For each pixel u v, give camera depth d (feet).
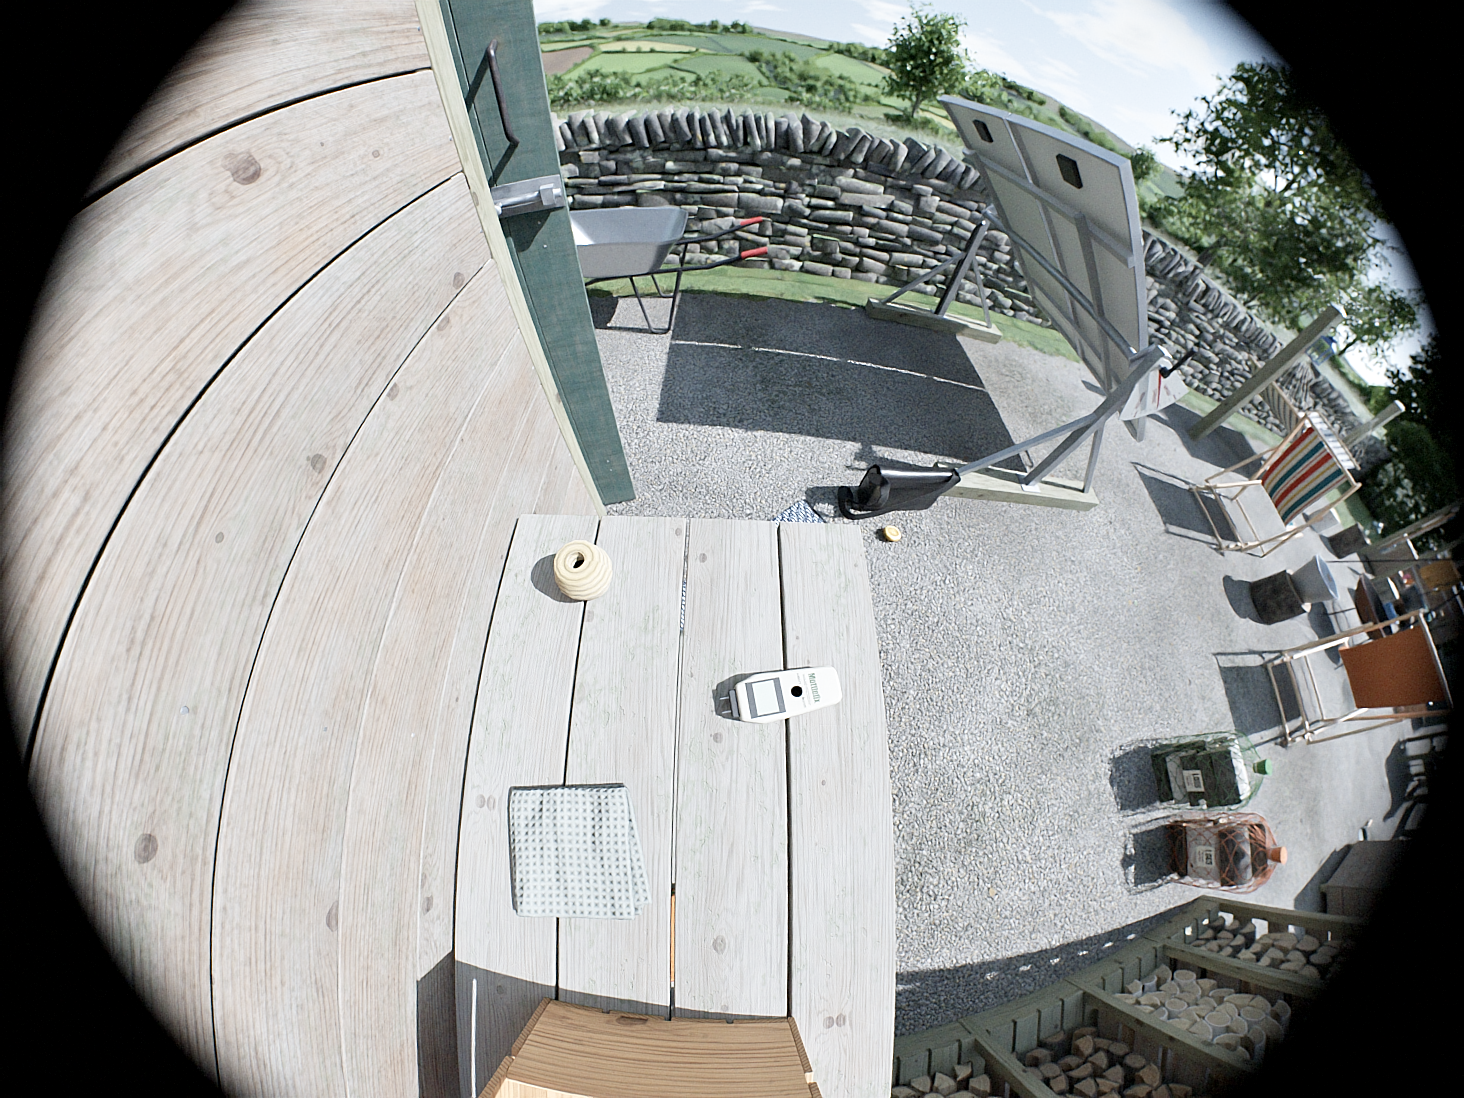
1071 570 4.983
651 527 1.834
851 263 8.109
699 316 7.072
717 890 1.171
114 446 0.233
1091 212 2.536
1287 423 5.532
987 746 3.803
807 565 1.797
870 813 1.321
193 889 0.264
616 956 1.023
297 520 0.654
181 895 0.237
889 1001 0.963
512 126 1.325
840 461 5.523
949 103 3.546
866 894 1.174
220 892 0.313
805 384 6.271
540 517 1.822
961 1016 2.383
